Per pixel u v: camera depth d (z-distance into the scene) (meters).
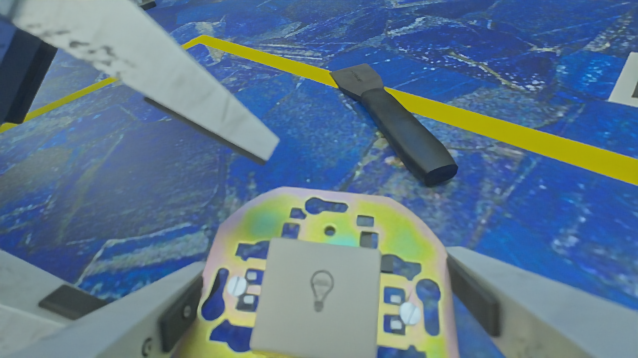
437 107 0.241
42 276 0.082
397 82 0.278
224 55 0.391
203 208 0.200
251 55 0.377
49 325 0.072
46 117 0.337
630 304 0.124
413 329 0.077
